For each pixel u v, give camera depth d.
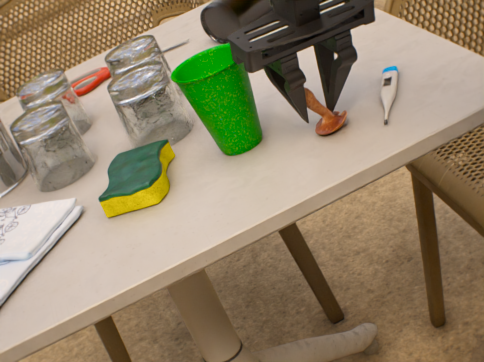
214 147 1.020
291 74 0.865
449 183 1.344
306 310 1.965
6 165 1.143
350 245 2.118
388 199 2.229
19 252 0.937
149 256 0.859
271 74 0.900
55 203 1.008
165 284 0.833
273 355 1.438
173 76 0.956
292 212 0.843
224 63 0.987
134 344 2.102
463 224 2.012
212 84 0.923
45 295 0.871
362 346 1.691
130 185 0.952
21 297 0.886
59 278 0.890
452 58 0.984
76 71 1.510
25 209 1.028
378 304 1.885
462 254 1.918
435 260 1.662
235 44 0.848
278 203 0.853
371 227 2.150
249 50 0.834
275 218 0.841
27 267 0.918
